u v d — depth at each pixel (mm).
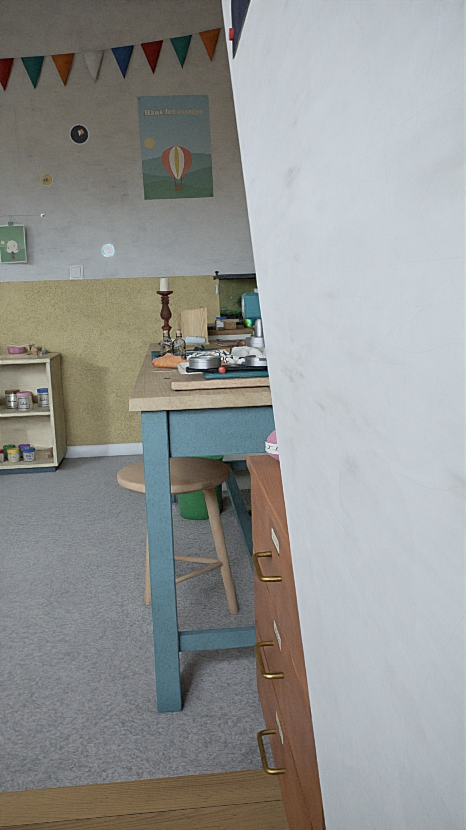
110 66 3769
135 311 4004
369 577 248
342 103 253
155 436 1452
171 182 3898
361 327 242
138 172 3876
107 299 3979
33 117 3779
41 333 3978
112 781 1348
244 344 2527
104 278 3957
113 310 3992
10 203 3844
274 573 1096
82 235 3907
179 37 3762
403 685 215
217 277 3601
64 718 1556
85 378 4044
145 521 2898
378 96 211
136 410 1417
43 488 3459
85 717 1557
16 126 3779
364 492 249
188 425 1472
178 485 1775
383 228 213
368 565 248
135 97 3808
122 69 3759
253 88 486
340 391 277
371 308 229
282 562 1005
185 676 1710
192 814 1256
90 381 4050
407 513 203
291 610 943
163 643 1533
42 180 3837
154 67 3773
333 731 322
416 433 193
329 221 282
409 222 190
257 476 1232
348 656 285
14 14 3684
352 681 281
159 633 1528
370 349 233
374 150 218
